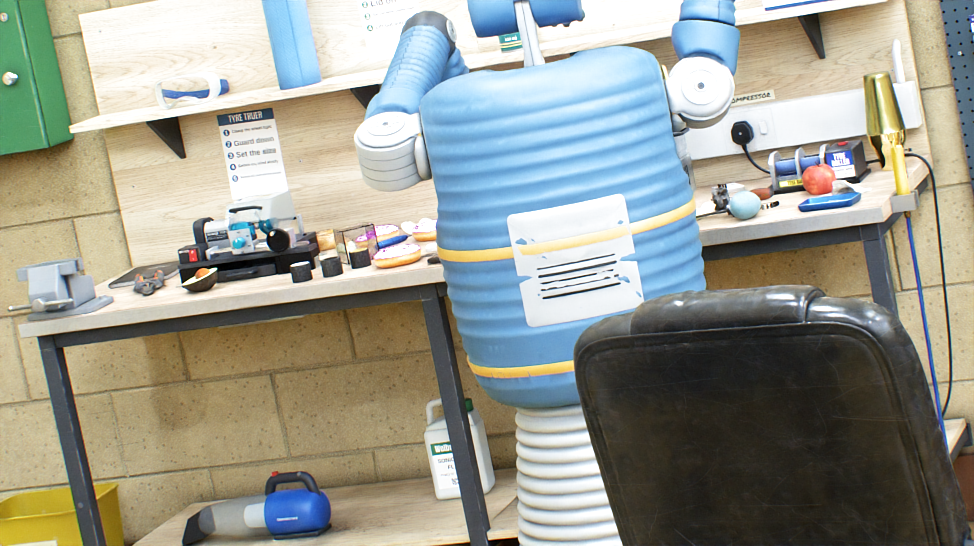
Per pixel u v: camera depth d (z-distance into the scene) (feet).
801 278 20.749
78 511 20.779
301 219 21.067
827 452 12.110
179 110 21.351
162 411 22.589
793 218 18.566
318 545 20.386
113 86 22.101
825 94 20.311
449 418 19.722
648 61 16.459
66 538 21.495
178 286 20.764
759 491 12.389
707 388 12.266
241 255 20.540
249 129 21.810
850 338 11.817
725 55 16.590
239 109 21.806
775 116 20.336
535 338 16.131
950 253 20.371
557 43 20.611
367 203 21.624
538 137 15.947
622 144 16.033
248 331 22.220
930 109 20.217
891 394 11.842
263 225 20.781
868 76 19.679
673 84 16.528
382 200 21.581
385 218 21.602
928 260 20.430
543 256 16.004
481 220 16.102
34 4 22.038
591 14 20.789
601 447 12.709
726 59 16.595
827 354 11.888
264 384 22.263
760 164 20.608
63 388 20.626
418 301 21.723
